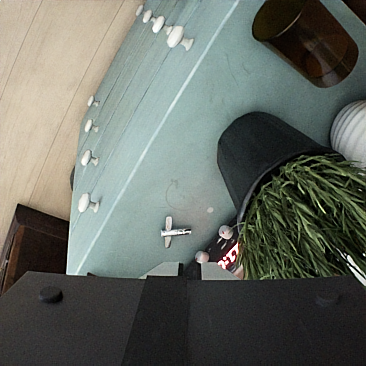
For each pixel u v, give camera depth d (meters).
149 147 0.431
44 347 0.062
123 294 0.086
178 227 0.504
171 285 0.090
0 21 0.969
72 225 0.713
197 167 0.460
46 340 0.064
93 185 0.663
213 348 0.063
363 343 0.060
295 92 0.425
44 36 1.033
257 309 0.077
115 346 0.064
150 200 0.474
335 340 0.062
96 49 1.095
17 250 1.177
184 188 0.474
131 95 0.657
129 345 0.063
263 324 0.071
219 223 0.520
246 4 0.353
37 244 1.261
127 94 0.693
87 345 0.064
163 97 0.477
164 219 0.496
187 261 0.552
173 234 0.499
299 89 0.423
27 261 1.164
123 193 0.460
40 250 1.245
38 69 1.089
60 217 1.430
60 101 1.168
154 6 0.844
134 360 0.059
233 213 0.515
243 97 0.417
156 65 0.578
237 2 0.351
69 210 1.420
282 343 0.063
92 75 1.142
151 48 0.666
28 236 1.266
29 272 0.096
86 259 0.511
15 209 1.336
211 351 0.062
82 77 1.138
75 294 0.084
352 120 0.395
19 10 0.965
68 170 1.320
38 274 0.095
